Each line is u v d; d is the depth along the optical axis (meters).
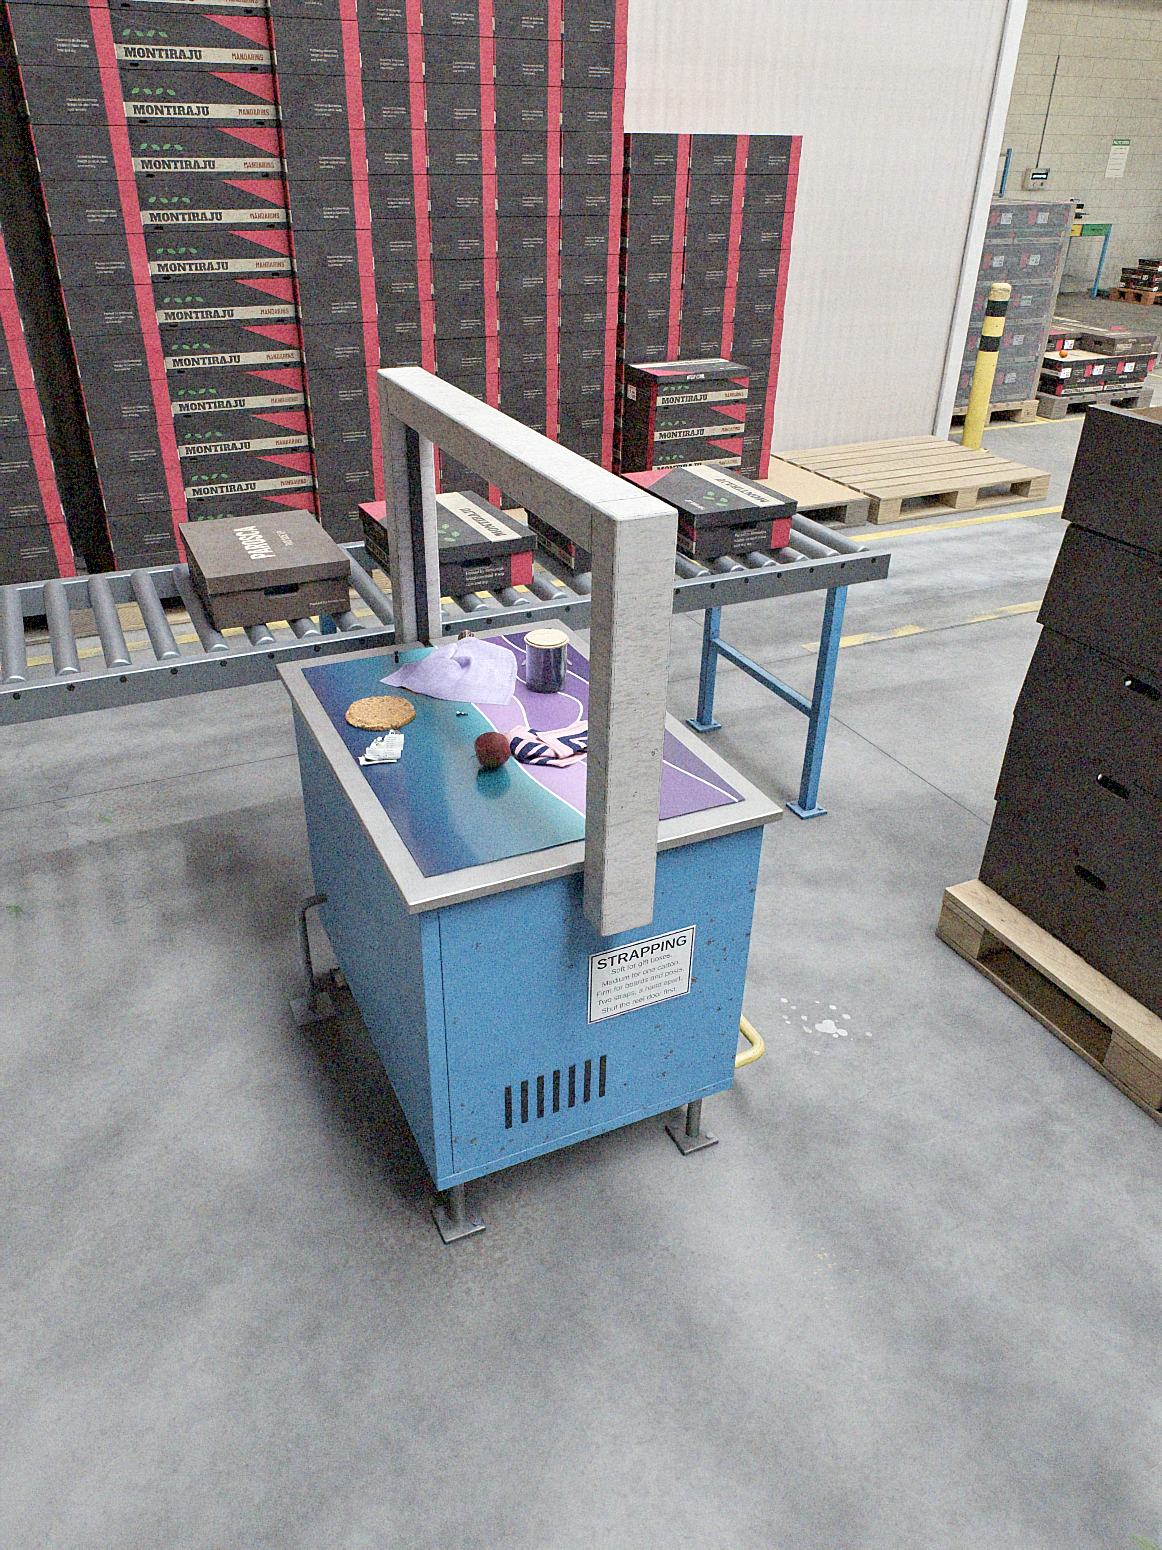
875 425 6.823
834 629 3.025
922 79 5.888
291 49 3.766
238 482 4.405
